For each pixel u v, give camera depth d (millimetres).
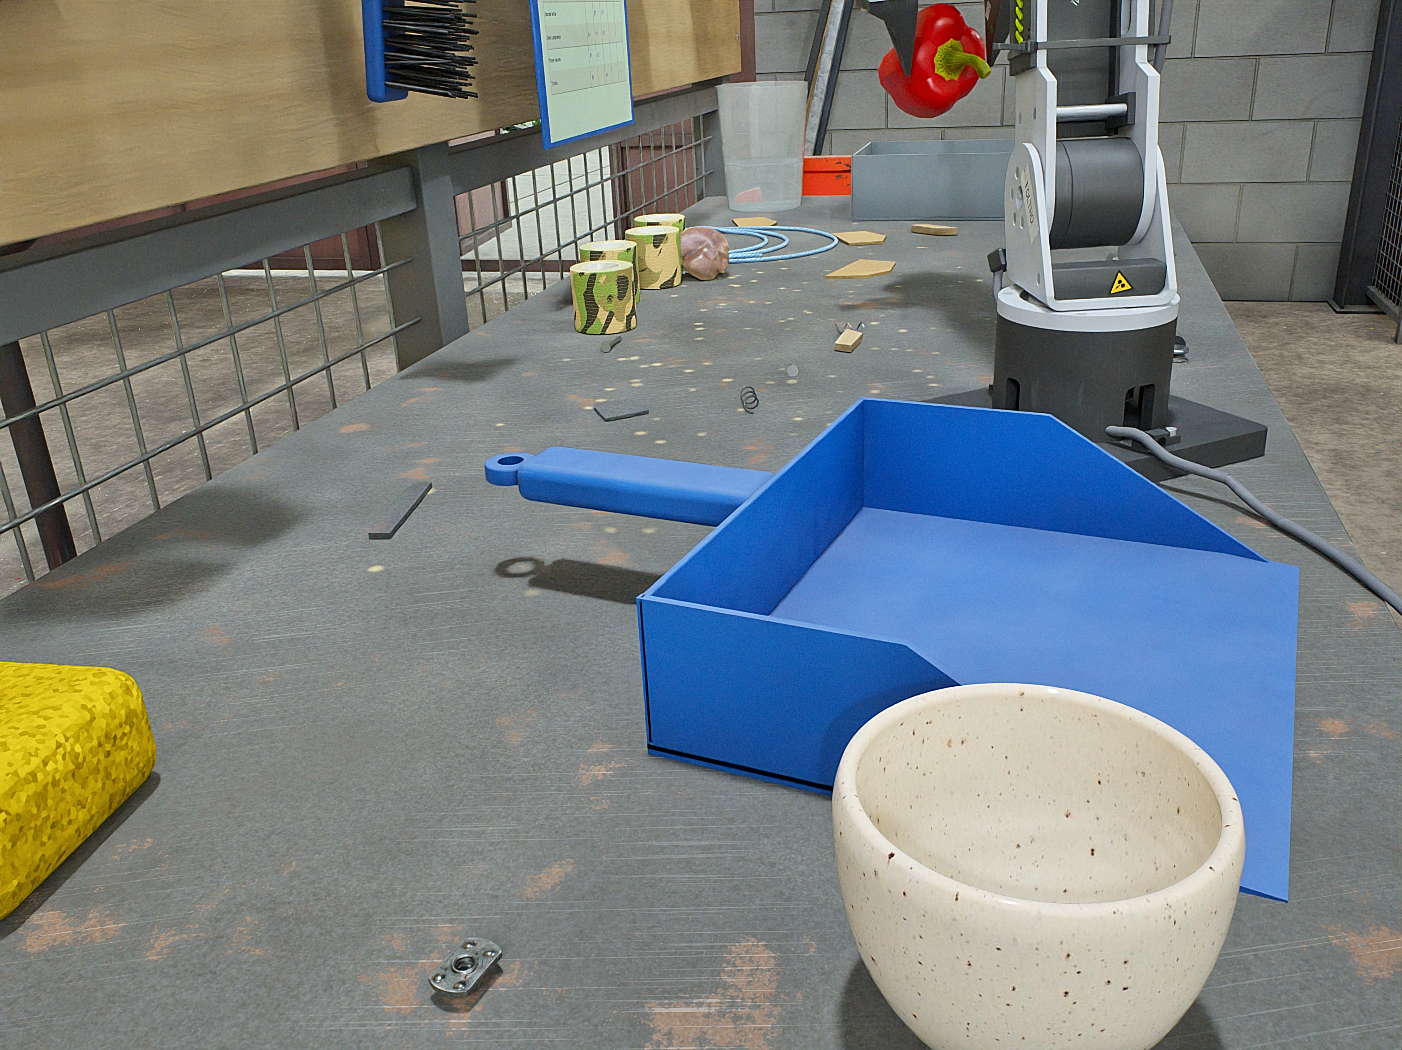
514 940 332
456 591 539
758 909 339
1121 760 302
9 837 340
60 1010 316
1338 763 390
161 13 638
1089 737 306
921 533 565
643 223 1169
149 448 3634
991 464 561
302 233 816
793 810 380
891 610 494
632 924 336
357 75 822
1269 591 499
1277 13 4305
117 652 500
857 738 290
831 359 866
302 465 706
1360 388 3636
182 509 649
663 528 594
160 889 359
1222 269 4684
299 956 330
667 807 385
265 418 3865
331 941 335
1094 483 543
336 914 345
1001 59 4599
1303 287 4633
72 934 342
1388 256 4440
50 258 610
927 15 924
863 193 1406
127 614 532
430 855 368
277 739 432
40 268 604
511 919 340
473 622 510
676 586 410
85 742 371
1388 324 4298
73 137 586
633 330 974
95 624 525
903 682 358
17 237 557
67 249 631
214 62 681
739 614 376
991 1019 247
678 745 406
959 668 449
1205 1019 295
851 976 314
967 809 320
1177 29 4406
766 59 4824
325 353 879
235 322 5189
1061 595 500
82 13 586
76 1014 314
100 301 644
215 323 5188
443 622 511
